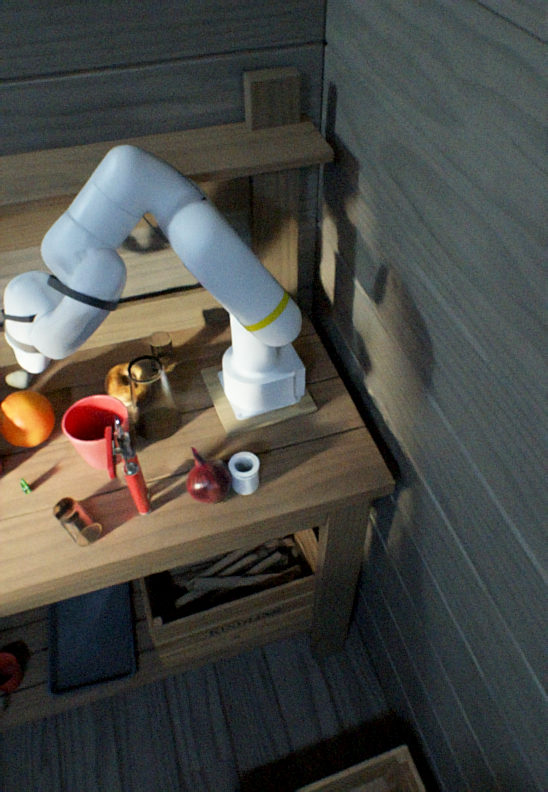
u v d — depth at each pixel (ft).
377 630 5.163
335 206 3.841
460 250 2.550
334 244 4.017
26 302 2.675
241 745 5.117
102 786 4.925
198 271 2.602
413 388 3.326
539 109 1.919
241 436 3.717
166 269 4.159
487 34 2.076
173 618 5.146
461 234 2.515
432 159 2.600
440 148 2.520
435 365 3.010
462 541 3.170
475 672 3.391
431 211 2.708
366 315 3.753
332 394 3.944
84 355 4.191
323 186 3.968
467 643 3.429
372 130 3.091
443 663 3.838
